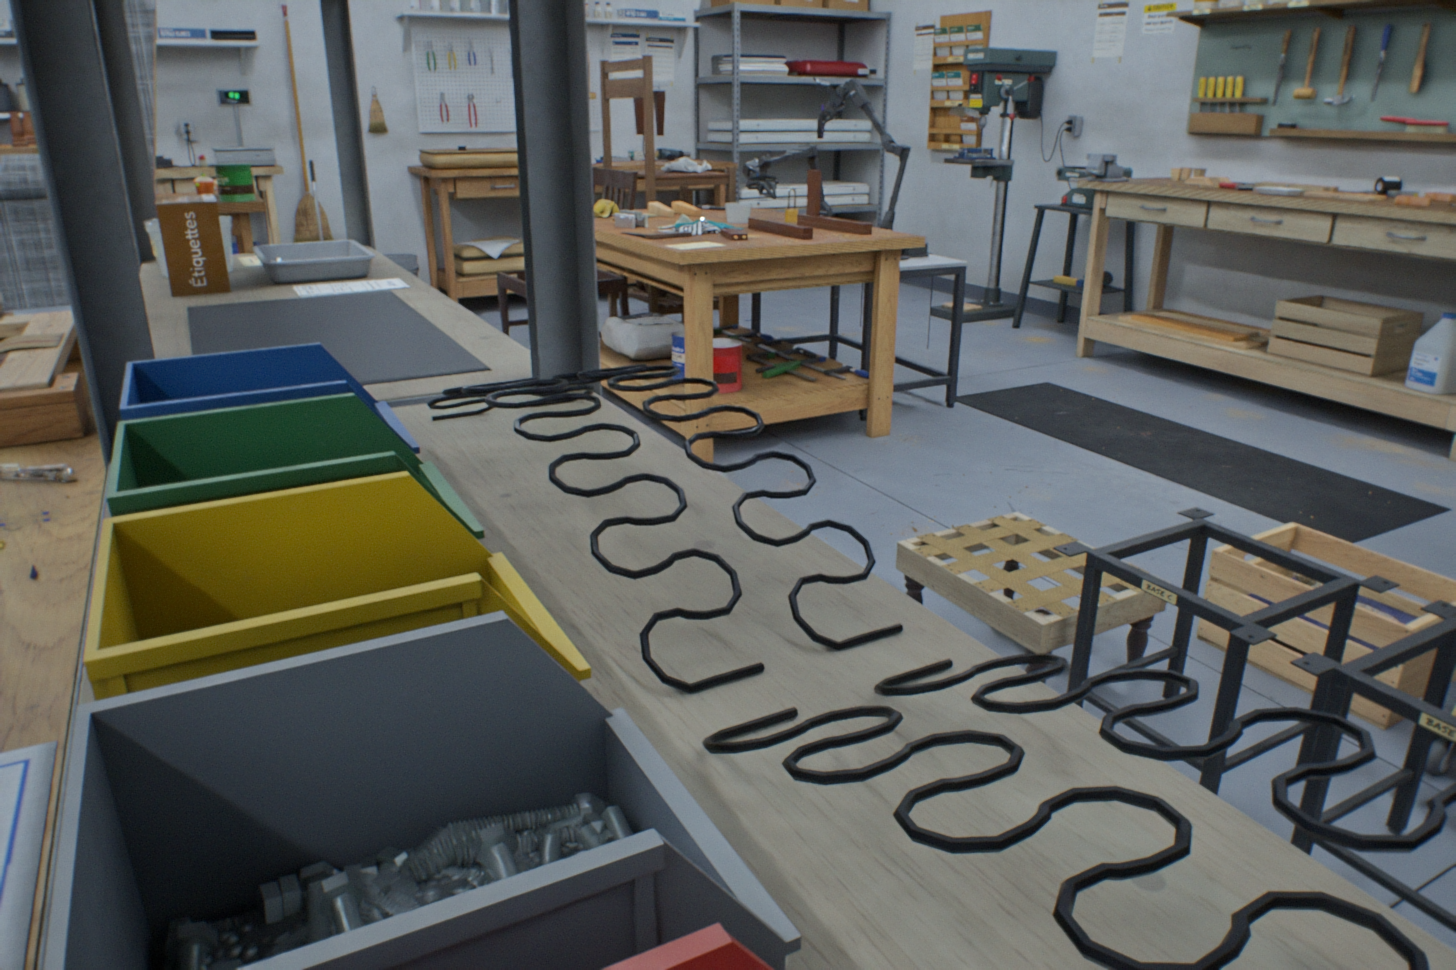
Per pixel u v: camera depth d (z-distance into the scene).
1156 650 2.328
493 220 6.641
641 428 0.696
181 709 0.243
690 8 6.837
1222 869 0.290
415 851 0.275
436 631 0.271
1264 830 0.306
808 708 0.371
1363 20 4.192
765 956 0.220
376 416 0.504
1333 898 0.195
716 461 3.578
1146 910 0.275
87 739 0.223
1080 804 0.319
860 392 3.788
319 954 0.166
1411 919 1.535
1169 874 0.289
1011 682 0.335
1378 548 2.876
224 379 0.585
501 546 0.507
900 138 7.066
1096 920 0.272
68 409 1.022
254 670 0.251
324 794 0.268
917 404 4.282
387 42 6.006
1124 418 4.080
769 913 0.230
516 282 4.635
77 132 0.600
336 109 1.551
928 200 6.913
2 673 0.599
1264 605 2.206
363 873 0.269
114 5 1.374
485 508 0.555
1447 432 3.945
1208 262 5.080
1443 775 1.877
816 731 0.357
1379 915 0.189
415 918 0.174
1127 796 0.238
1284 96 4.558
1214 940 0.265
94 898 0.197
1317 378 4.016
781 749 0.347
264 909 0.254
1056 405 4.256
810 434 3.880
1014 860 0.295
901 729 0.358
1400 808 1.703
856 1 6.926
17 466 0.948
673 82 6.941
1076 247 5.829
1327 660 1.471
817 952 0.262
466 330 1.003
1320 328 4.050
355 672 0.262
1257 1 4.443
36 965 0.394
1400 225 3.632
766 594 0.458
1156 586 1.715
